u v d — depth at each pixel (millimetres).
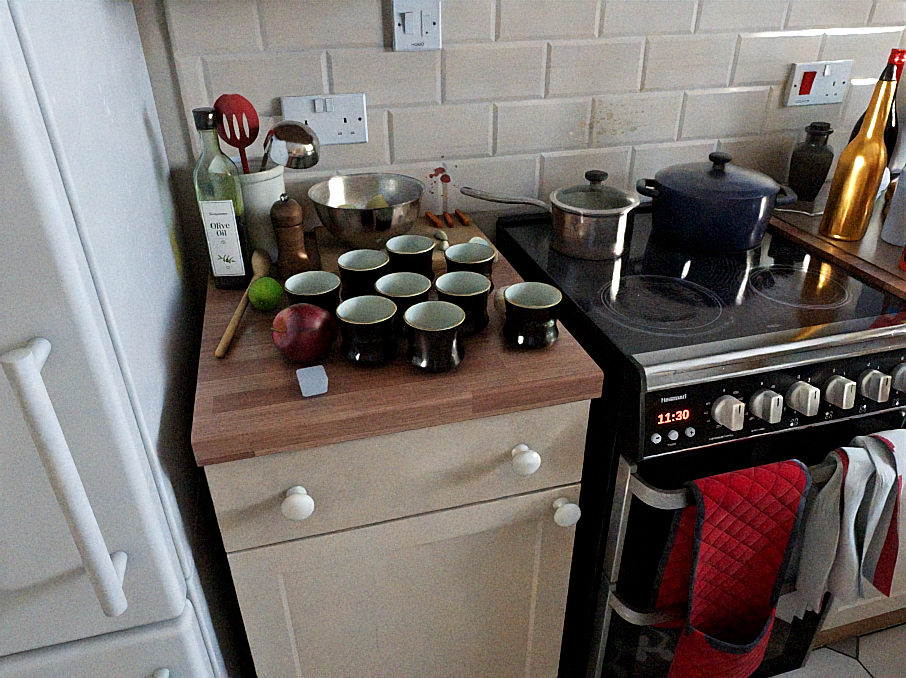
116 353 657
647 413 886
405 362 867
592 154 1339
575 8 1191
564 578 1058
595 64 1251
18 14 507
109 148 723
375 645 1024
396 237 1063
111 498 662
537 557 1019
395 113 1198
